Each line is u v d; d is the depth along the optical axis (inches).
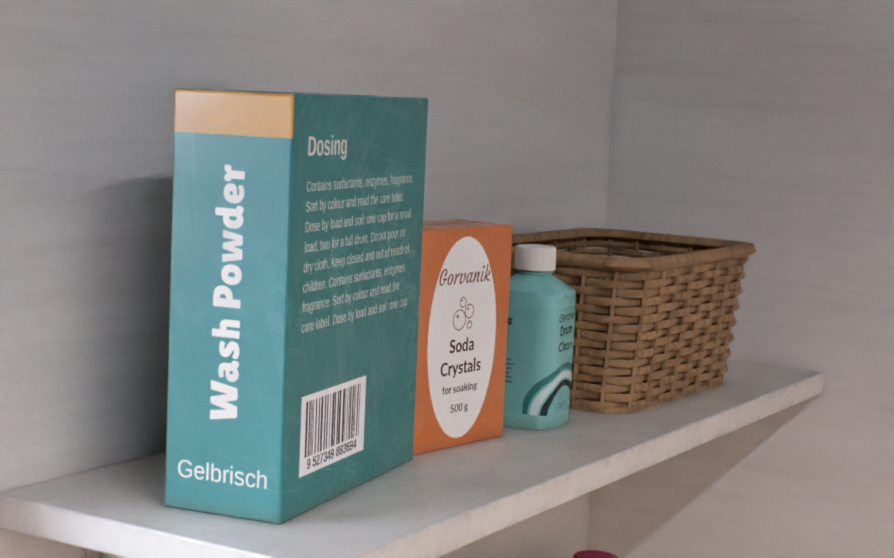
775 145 60.49
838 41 58.96
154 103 40.85
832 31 59.04
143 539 35.12
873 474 59.58
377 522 36.38
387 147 39.34
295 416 35.99
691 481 63.33
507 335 47.20
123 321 40.68
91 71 38.81
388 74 49.88
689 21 61.84
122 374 40.85
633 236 58.91
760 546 62.07
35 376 38.24
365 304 38.95
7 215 36.96
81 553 40.22
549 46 58.77
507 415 47.45
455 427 44.39
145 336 41.45
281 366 35.36
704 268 52.55
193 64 41.98
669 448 47.76
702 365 54.49
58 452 39.16
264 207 35.15
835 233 59.59
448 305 43.55
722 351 55.42
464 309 44.11
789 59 59.95
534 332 46.84
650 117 62.98
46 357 38.49
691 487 63.35
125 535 35.38
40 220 37.87
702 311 53.75
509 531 59.93
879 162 58.55
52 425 38.89
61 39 37.86
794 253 60.45
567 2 59.63
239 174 35.30
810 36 59.47
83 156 38.87
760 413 54.34
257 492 35.89
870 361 59.30
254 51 44.10
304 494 36.75
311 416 36.74
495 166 56.23
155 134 41.00
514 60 56.63
